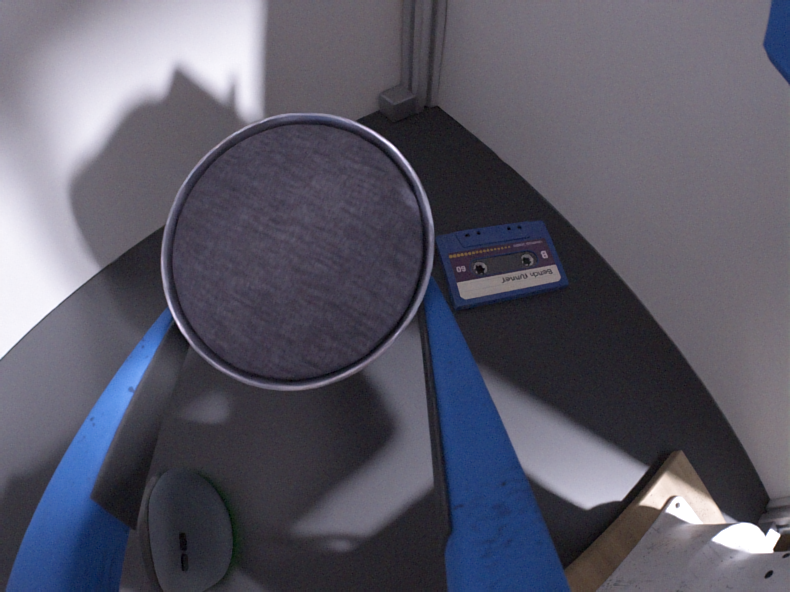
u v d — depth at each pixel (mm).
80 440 71
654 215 257
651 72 189
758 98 129
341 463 262
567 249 338
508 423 274
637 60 193
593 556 214
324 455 265
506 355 296
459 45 328
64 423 262
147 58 214
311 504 249
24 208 218
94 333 300
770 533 182
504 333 304
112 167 262
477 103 362
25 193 210
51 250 267
